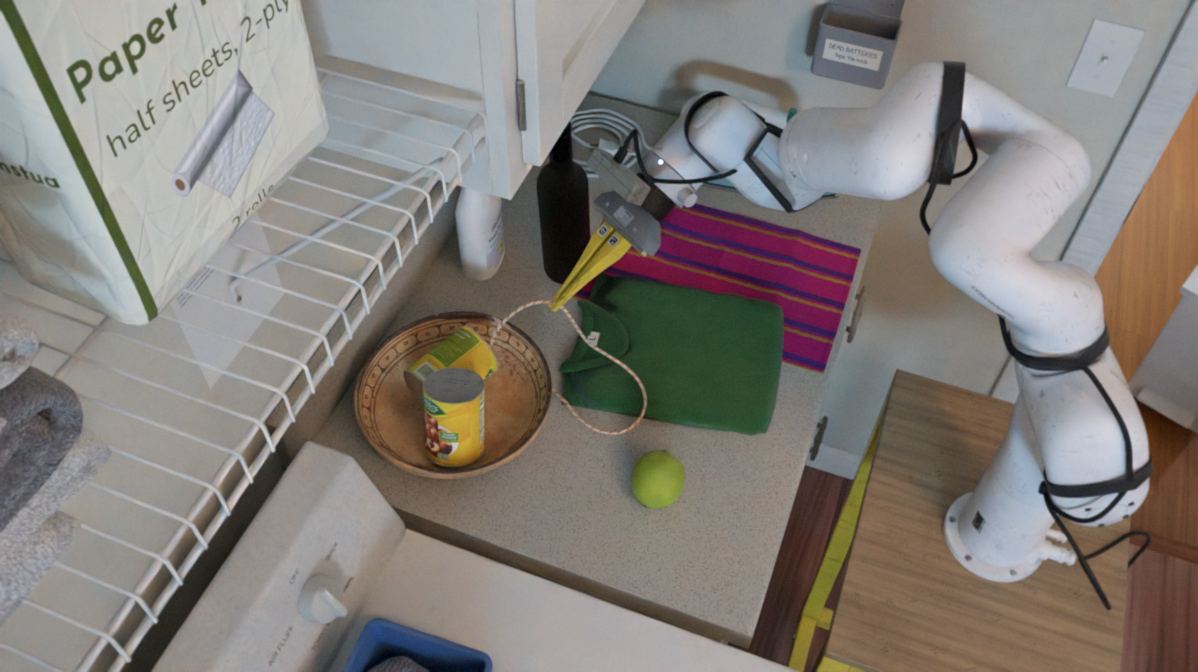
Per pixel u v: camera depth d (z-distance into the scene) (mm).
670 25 1694
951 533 1299
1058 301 885
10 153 589
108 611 1071
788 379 1447
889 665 1199
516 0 827
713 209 1660
